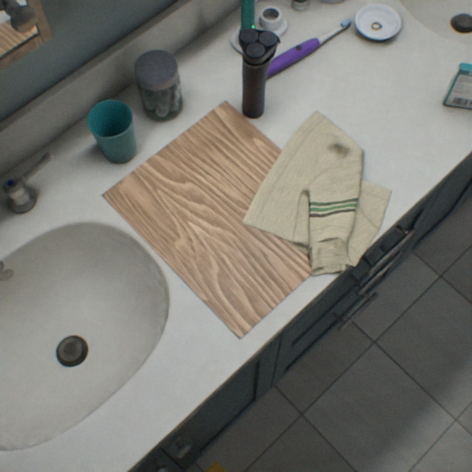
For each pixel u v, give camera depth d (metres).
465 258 1.969
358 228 1.060
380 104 1.171
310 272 1.031
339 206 1.061
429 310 1.900
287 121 1.157
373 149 1.130
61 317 1.158
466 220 2.024
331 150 1.123
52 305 1.160
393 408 1.781
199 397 0.951
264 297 1.014
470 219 2.025
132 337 1.135
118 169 1.119
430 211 1.496
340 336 1.869
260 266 1.036
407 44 1.230
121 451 0.920
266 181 1.100
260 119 1.160
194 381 0.961
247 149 1.131
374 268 1.170
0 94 1.004
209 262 1.040
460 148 1.129
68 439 0.928
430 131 1.145
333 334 1.872
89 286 1.173
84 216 1.080
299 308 1.008
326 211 1.058
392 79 1.195
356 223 1.064
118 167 1.120
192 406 0.946
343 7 1.271
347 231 1.034
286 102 1.175
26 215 1.082
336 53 1.222
